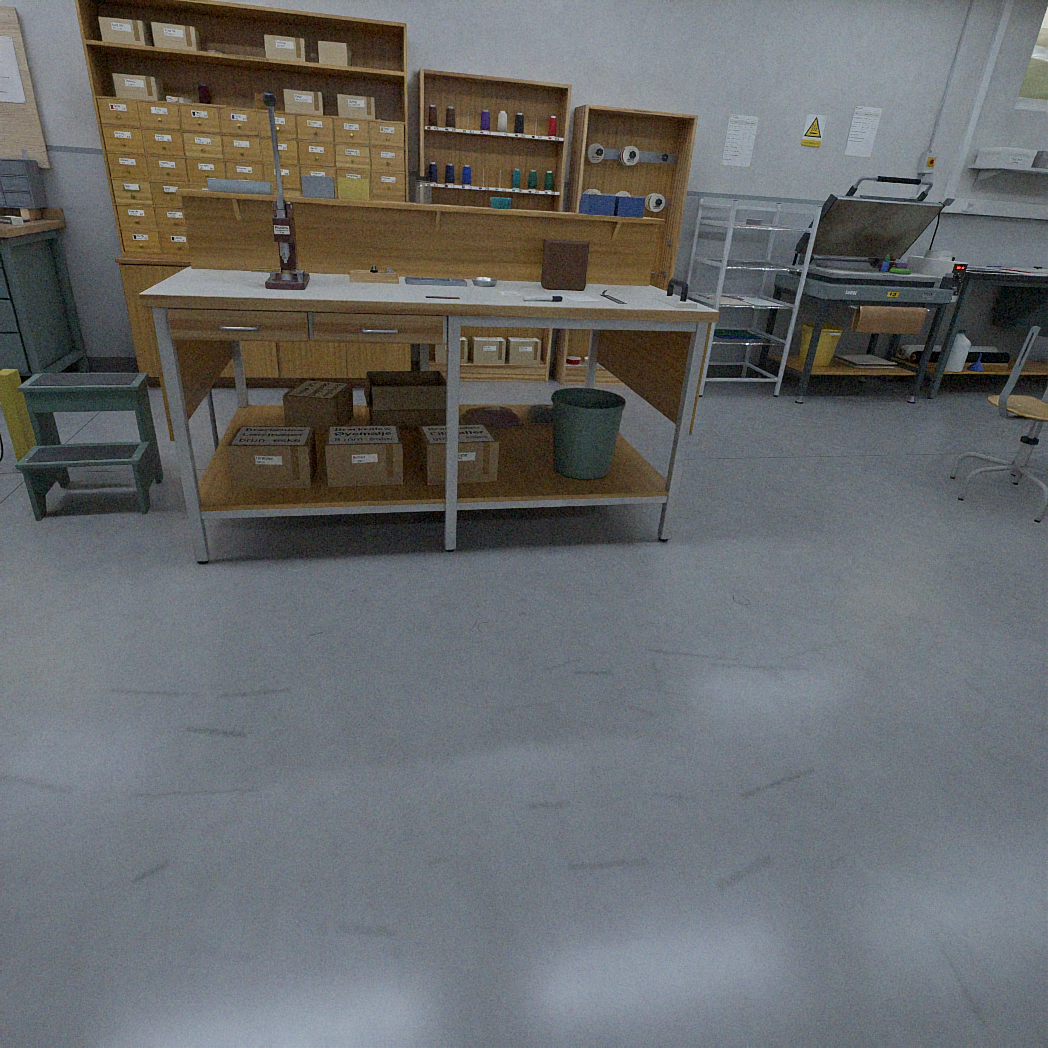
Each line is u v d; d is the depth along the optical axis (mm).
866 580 2542
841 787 1627
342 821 1454
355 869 1356
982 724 1860
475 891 1330
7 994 1116
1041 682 2046
